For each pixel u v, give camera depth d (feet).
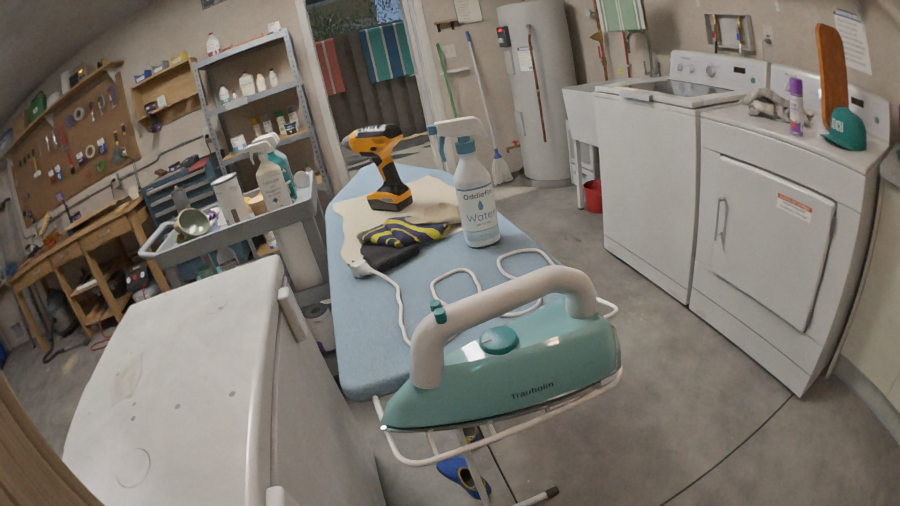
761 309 3.951
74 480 0.275
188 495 1.229
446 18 10.194
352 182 4.367
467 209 2.386
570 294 1.411
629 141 5.749
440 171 4.049
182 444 1.505
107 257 9.529
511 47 9.666
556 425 4.424
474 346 1.453
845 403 2.873
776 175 3.382
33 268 6.745
